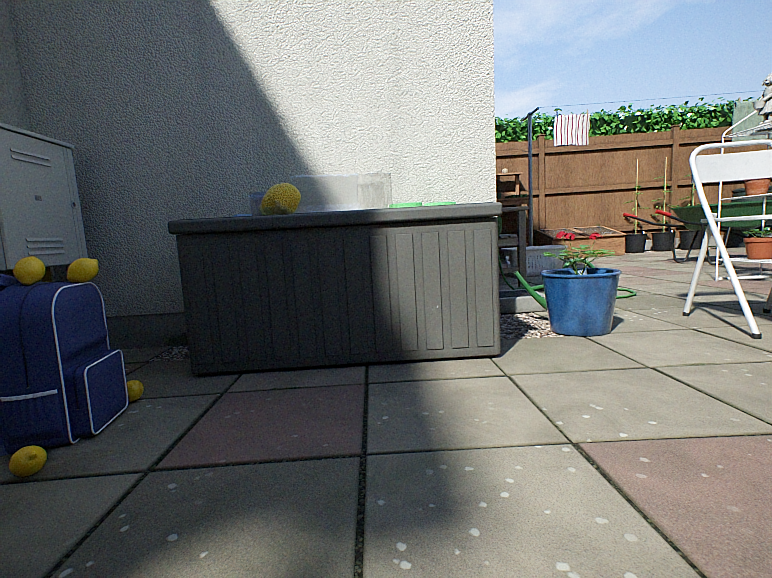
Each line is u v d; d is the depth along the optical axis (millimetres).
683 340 1709
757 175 2022
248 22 1952
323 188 2043
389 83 1994
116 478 923
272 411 1221
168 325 2109
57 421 1066
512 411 1131
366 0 1951
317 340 1568
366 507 768
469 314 1568
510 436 997
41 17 1936
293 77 1982
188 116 1994
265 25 1955
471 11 1965
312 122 2007
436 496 787
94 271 1192
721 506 728
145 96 1980
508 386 1312
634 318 2128
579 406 1141
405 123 2015
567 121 4996
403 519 730
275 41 1963
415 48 1978
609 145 6566
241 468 926
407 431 1049
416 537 687
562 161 6618
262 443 1033
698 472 824
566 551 644
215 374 1596
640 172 6659
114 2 1934
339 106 2001
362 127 2014
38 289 1079
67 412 1076
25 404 1036
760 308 2210
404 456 933
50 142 1780
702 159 2020
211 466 951
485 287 1553
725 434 968
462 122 2020
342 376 1494
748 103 5002
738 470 827
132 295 2084
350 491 818
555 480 819
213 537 717
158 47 1958
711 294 2670
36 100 1975
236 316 1552
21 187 1617
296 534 710
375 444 993
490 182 2055
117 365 1247
